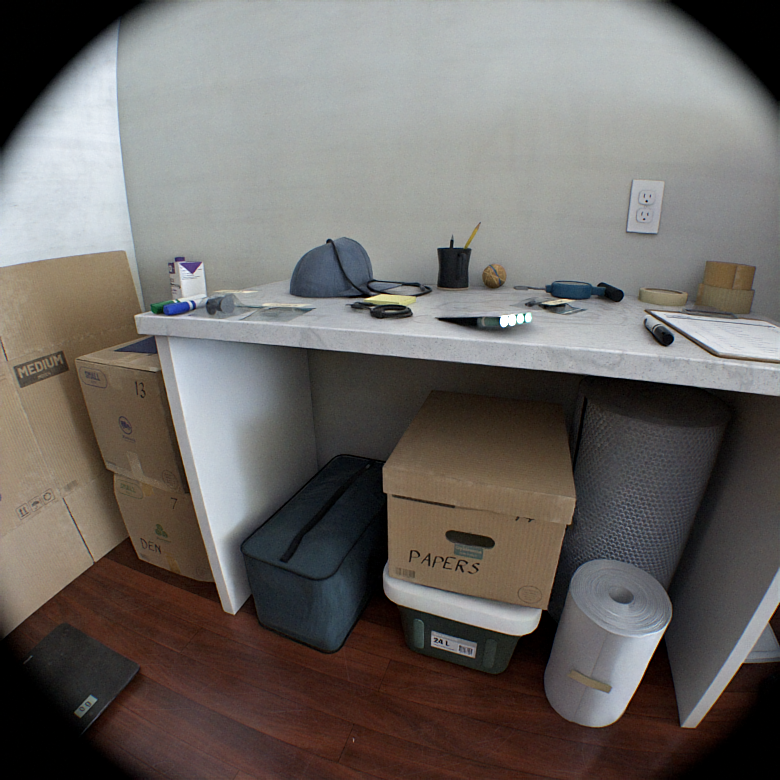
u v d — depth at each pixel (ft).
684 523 2.596
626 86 2.593
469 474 2.329
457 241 3.349
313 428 4.348
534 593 2.447
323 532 3.070
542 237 3.146
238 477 3.238
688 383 1.565
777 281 2.722
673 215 2.808
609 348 1.645
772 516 1.949
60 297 3.488
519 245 3.218
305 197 3.590
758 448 2.195
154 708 2.518
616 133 2.729
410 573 2.671
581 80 2.667
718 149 2.552
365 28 2.932
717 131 2.510
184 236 4.113
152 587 3.548
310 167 3.478
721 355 1.547
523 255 3.236
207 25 3.236
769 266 2.707
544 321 2.115
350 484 3.700
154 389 2.831
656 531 2.582
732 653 2.047
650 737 2.342
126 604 3.342
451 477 2.301
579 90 2.696
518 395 3.666
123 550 3.961
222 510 3.087
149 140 3.830
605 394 2.760
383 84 3.062
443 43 2.830
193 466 2.774
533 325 2.024
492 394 3.736
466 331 1.899
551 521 2.210
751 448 2.275
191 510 3.287
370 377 4.054
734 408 2.551
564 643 2.464
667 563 2.728
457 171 3.153
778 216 2.568
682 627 2.783
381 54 2.978
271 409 3.574
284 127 3.410
